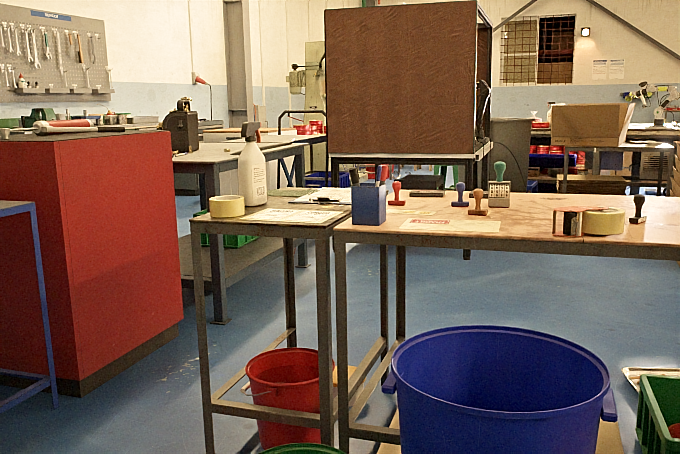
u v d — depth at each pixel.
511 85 14.479
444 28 3.958
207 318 3.182
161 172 2.725
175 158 3.095
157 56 7.280
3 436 2.075
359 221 1.620
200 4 8.105
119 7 6.605
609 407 1.170
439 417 1.120
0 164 2.215
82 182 2.265
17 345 2.360
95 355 2.373
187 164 2.982
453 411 1.097
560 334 2.880
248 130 1.909
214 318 3.105
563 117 5.313
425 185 4.356
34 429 2.118
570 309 3.214
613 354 2.645
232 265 3.337
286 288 2.423
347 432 1.704
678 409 1.973
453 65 3.987
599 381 1.232
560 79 14.513
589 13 13.611
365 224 1.616
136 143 2.551
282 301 3.431
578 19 13.701
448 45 3.971
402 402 1.219
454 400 1.467
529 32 14.156
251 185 1.923
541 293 3.485
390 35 4.071
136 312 2.602
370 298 3.455
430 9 3.964
